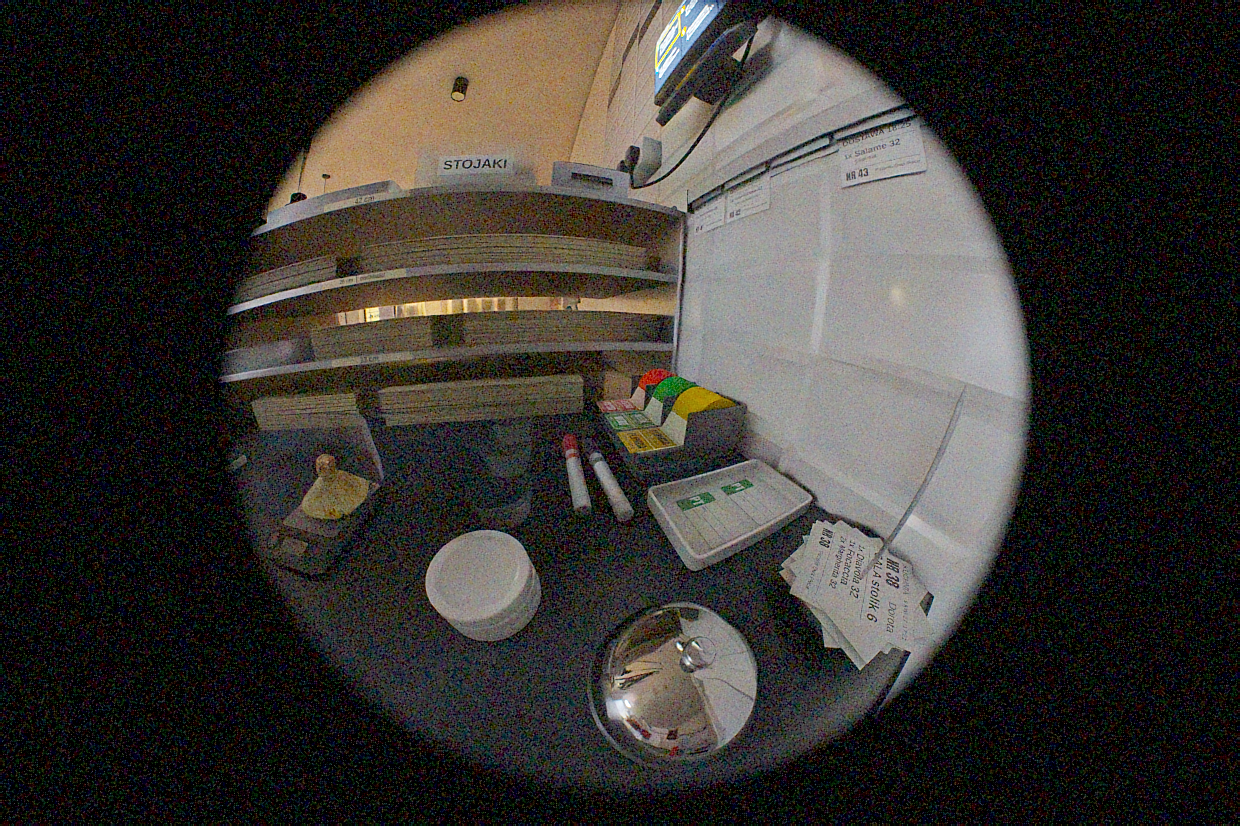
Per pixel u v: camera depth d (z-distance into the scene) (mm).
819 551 128
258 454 144
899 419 130
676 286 411
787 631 95
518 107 1183
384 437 273
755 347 281
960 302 77
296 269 173
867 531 146
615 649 73
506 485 226
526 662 82
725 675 55
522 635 97
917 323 110
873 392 151
